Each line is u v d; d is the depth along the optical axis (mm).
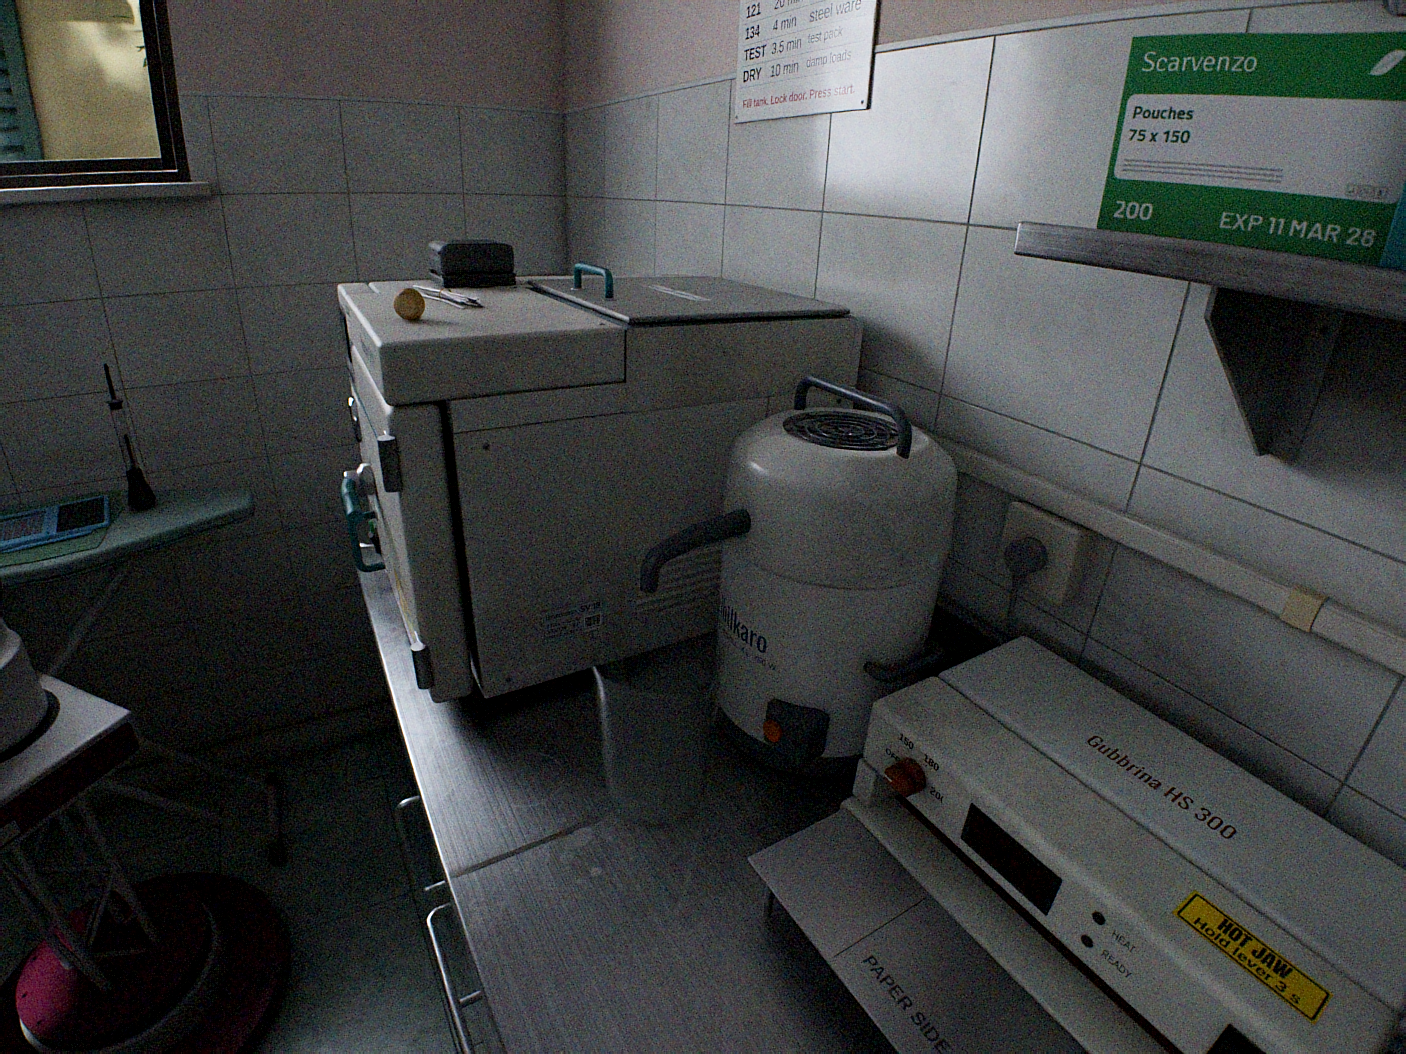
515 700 794
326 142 1376
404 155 1464
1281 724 550
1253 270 331
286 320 1464
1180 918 393
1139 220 424
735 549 663
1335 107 330
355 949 1363
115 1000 1060
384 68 1378
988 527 789
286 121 1322
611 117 1401
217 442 1477
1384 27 403
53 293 1214
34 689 937
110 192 1183
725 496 687
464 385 628
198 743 1689
